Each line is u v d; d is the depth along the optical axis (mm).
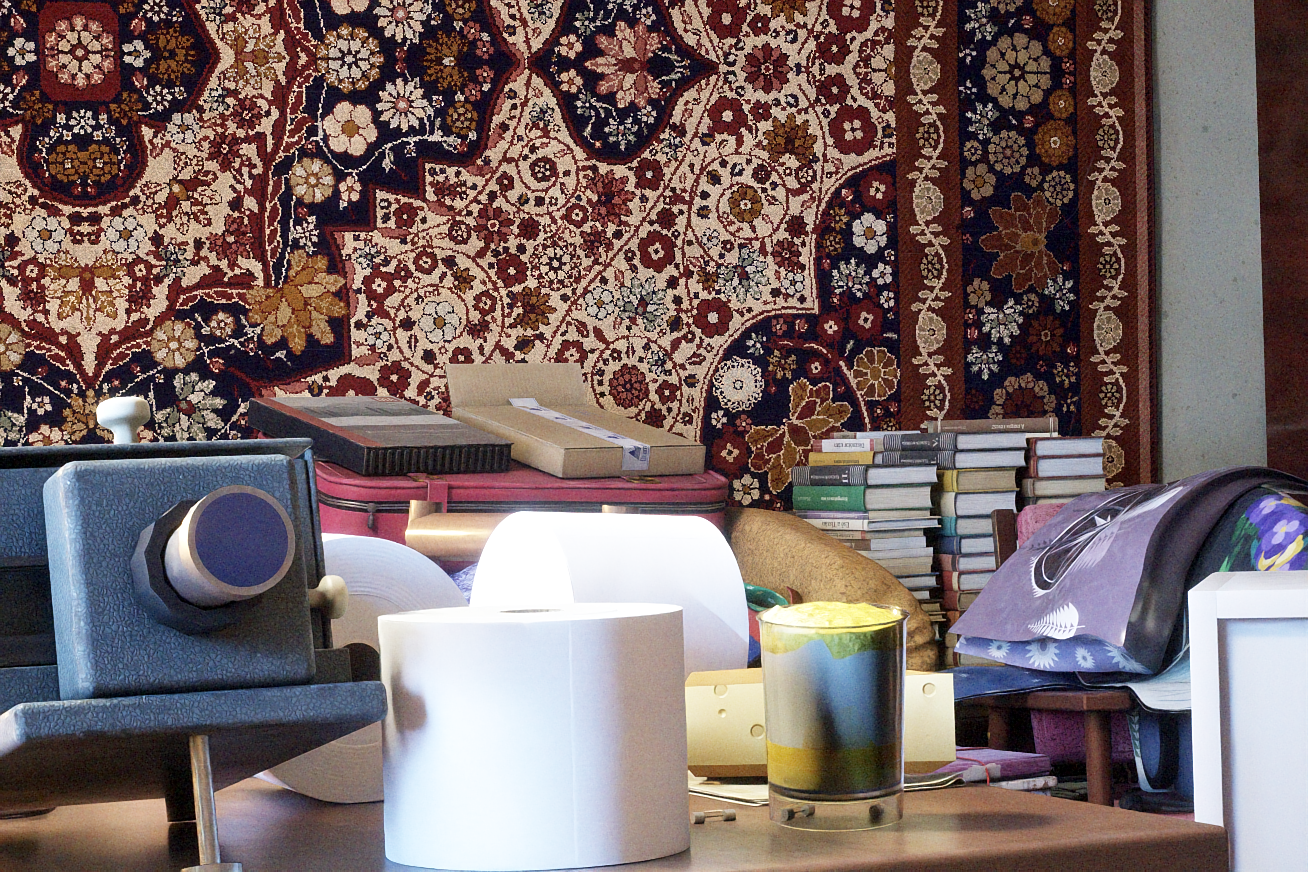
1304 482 4550
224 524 1226
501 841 1306
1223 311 5975
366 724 1315
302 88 5234
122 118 5099
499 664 1305
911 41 5688
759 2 5575
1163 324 5922
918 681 1551
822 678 1388
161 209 5130
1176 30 5937
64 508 1276
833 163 5622
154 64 5123
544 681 1304
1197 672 3034
